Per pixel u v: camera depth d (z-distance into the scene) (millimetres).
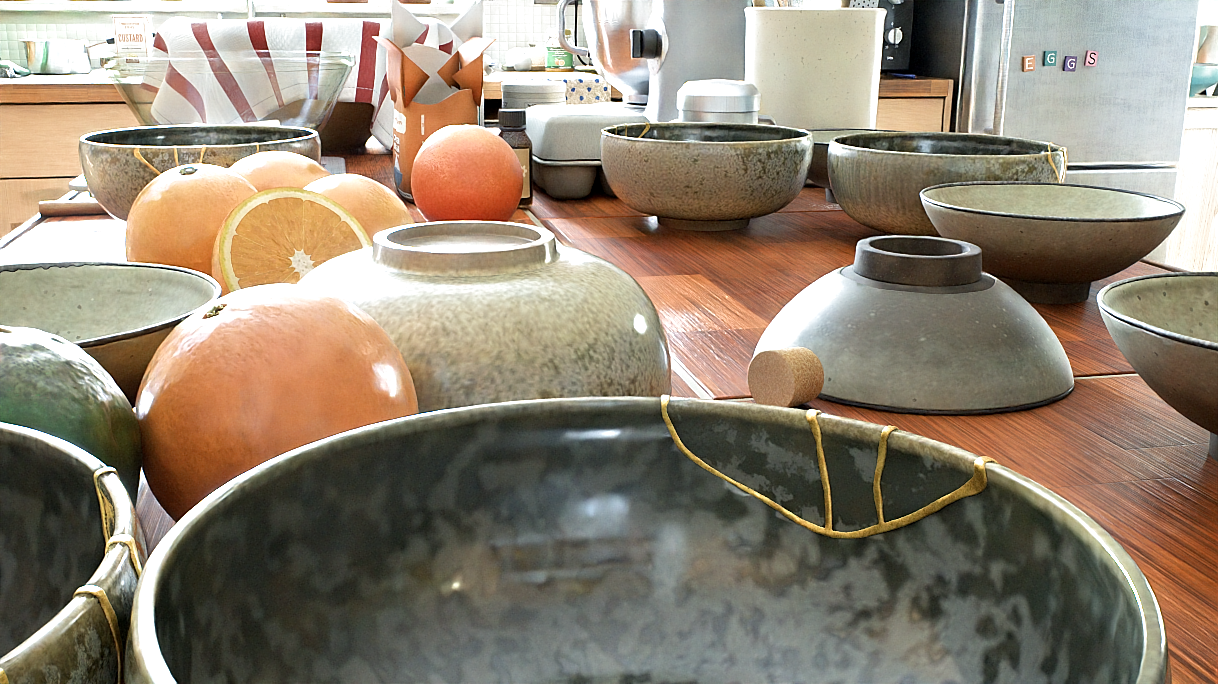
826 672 246
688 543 268
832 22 1046
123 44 2674
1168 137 2929
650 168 819
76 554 234
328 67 1220
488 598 259
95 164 764
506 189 807
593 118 987
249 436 301
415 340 395
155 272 467
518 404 261
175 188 563
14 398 277
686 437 266
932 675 233
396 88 969
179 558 194
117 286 469
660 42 1330
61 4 2891
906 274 499
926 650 237
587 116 989
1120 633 184
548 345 403
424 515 255
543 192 1044
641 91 1504
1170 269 747
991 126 2817
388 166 1212
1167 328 456
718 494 267
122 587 184
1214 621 310
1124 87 2867
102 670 173
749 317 618
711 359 542
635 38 1347
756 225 890
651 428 267
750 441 263
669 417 266
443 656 249
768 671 251
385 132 1293
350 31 1229
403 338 396
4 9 2866
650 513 269
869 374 477
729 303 648
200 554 203
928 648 237
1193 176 3238
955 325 480
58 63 2718
